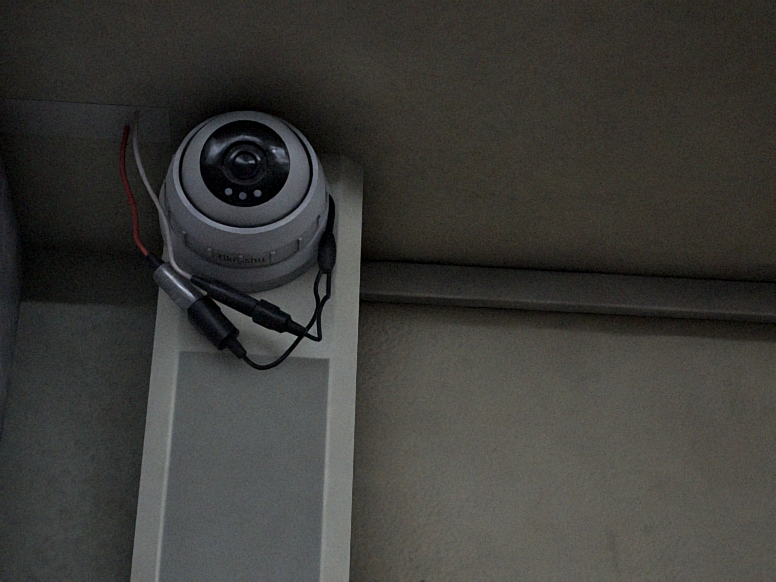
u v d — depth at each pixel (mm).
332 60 902
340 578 873
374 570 1013
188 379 910
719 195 1017
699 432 1071
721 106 932
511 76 911
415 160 990
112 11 868
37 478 1025
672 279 1107
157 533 869
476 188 1016
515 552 1025
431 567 1016
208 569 861
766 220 1042
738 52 886
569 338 1096
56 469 1028
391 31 877
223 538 869
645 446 1064
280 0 856
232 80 921
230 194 890
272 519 876
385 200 1032
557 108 937
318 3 858
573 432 1065
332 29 877
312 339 895
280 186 894
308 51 895
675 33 873
